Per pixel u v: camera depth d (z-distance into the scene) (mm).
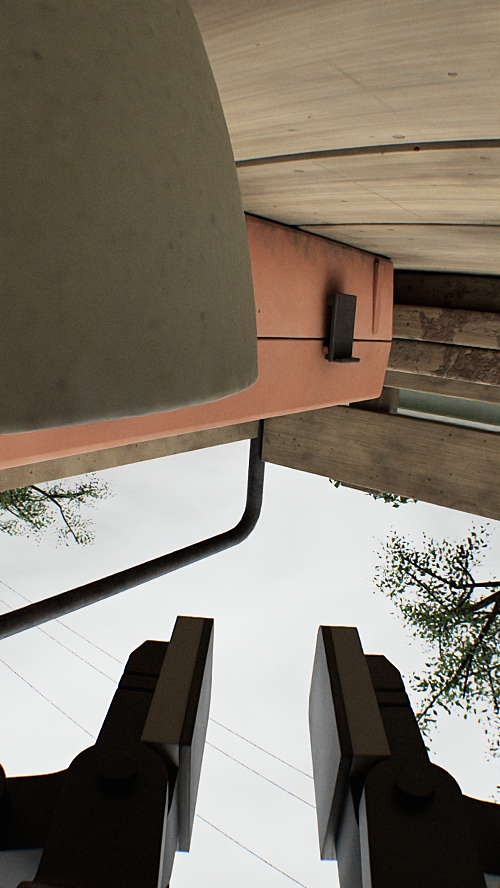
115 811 56
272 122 173
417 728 80
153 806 58
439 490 922
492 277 574
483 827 61
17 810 60
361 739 72
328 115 162
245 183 263
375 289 494
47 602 812
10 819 58
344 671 88
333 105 153
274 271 370
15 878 55
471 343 577
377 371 534
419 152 190
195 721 75
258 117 169
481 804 65
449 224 325
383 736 73
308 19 103
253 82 140
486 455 864
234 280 52
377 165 211
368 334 497
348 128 172
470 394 865
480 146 175
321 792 81
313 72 130
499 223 293
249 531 1169
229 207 52
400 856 52
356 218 334
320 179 244
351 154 205
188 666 87
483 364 578
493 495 866
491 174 201
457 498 904
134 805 58
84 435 274
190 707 77
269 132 184
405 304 615
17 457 245
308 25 105
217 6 99
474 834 60
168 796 65
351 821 65
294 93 146
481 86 125
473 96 132
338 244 437
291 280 388
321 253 416
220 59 126
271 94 148
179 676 84
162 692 80
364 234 390
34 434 249
